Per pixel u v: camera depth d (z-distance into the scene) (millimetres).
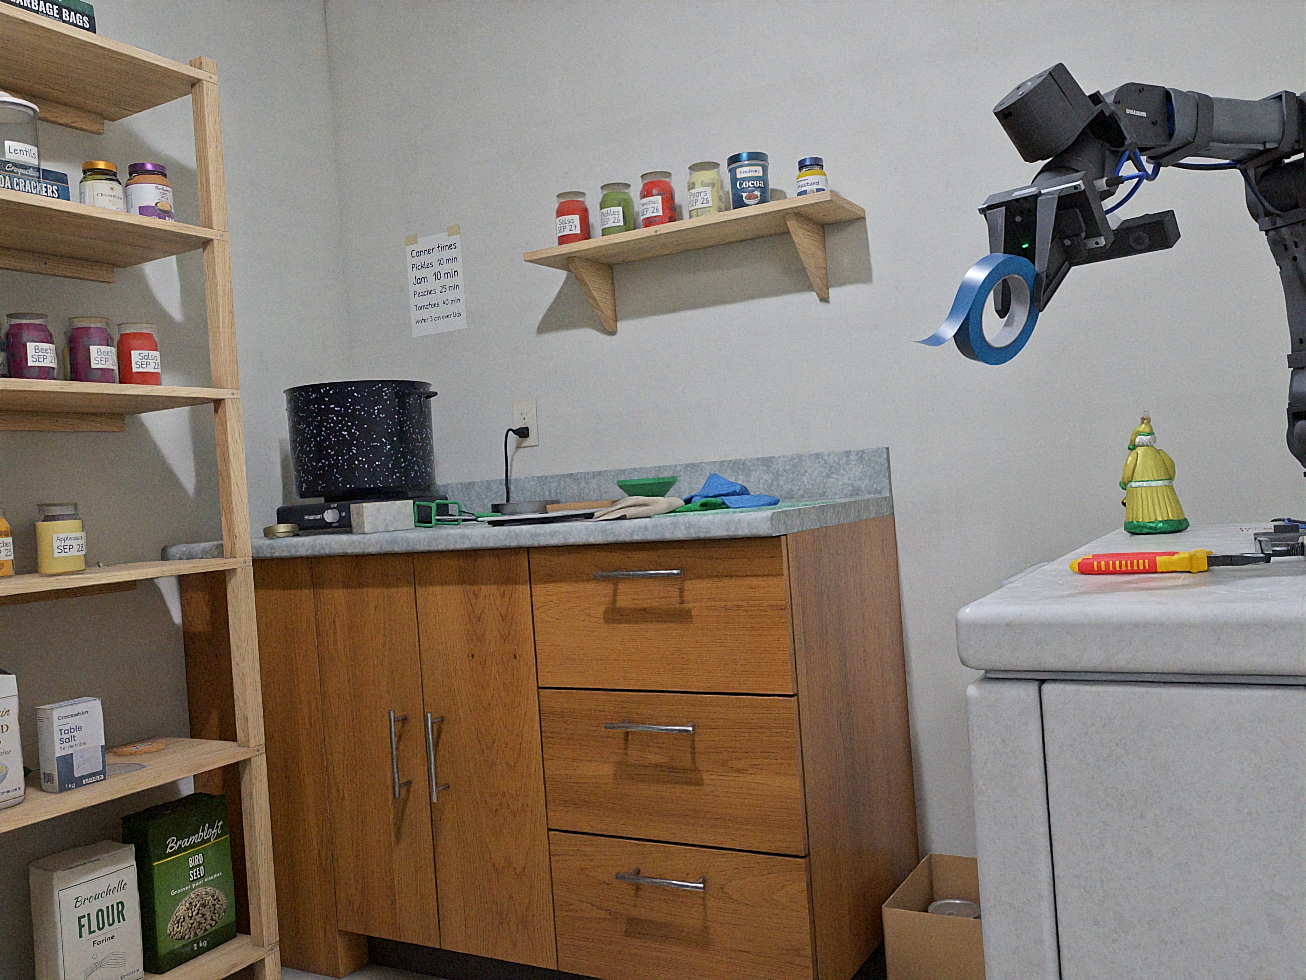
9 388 1857
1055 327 2110
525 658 2032
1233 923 790
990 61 2153
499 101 2735
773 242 2389
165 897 2147
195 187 2611
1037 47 2110
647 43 2525
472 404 2807
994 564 2181
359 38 2954
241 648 2234
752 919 1822
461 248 2808
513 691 2048
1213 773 793
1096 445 2081
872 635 2114
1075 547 2106
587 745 1971
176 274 2551
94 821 2296
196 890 2207
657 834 1906
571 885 1998
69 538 1994
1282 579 905
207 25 2671
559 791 2005
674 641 1877
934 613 2243
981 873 879
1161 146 1094
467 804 2111
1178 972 809
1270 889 778
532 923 2044
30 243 2168
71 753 1984
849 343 2312
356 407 2432
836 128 2311
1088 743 834
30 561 2214
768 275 2397
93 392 1987
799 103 2349
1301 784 767
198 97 2243
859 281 2297
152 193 2173
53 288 2292
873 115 2271
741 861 1829
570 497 2645
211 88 2252
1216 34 1961
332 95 3009
